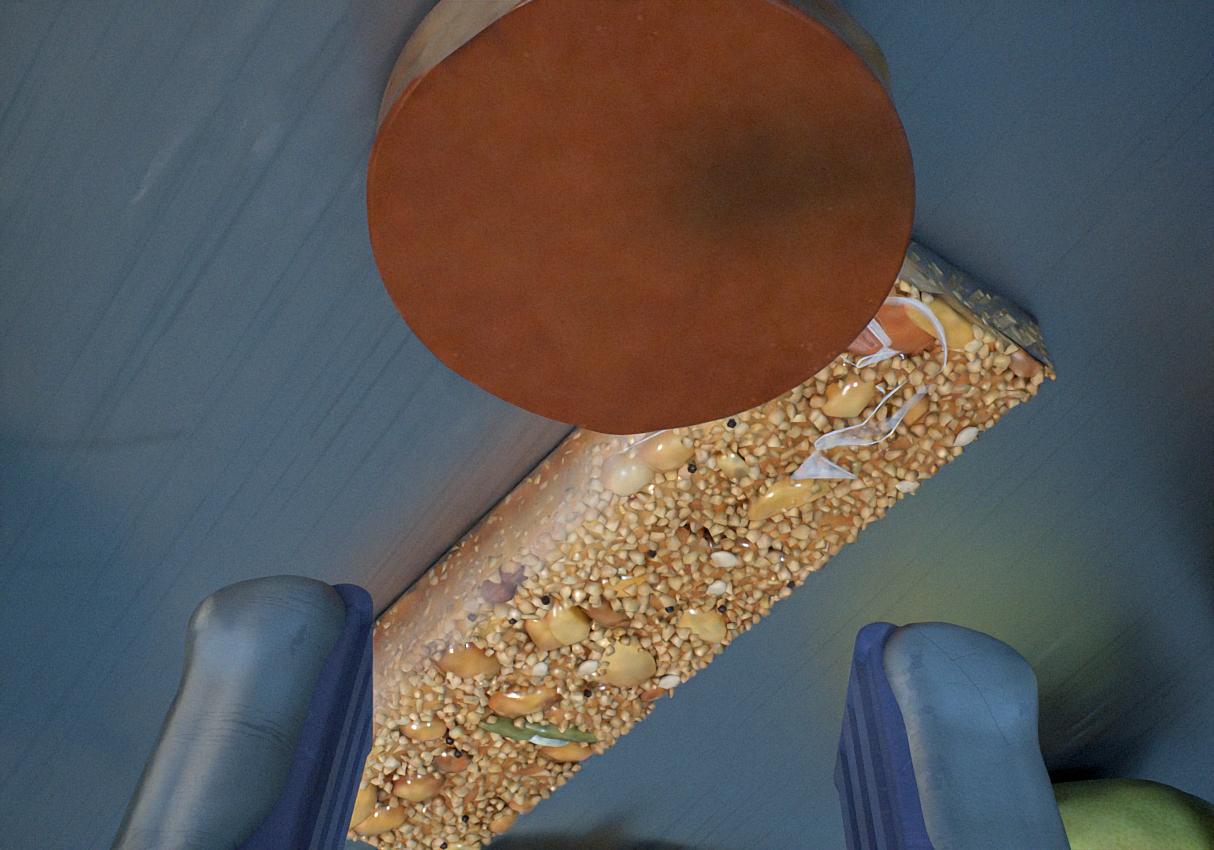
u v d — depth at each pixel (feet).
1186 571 1.065
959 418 0.886
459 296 0.754
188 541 0.924
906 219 0.733
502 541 0.922
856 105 0.700
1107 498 1.008
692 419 0.797
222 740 0.421
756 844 1.202
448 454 0.909
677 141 0.709
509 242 0.738
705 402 0.791
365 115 0.763
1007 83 0.801
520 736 1.004
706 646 0.977
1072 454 0.978
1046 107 0.813
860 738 0.460
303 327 0.838
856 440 0.883
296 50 0.737
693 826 1.176
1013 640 1.087
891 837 0.420
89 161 0.759
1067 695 1.135
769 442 0.872
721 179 0.720
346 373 0.861
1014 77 0.799
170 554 0.929
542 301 0.756
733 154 0.713
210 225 0.790
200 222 0.788
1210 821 1.119
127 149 0.757
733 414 0.795
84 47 0.721
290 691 0.437
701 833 1.183
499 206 0.727
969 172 0.832
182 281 0.809
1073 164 0.838
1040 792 0.428
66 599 0.941
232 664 0.446
